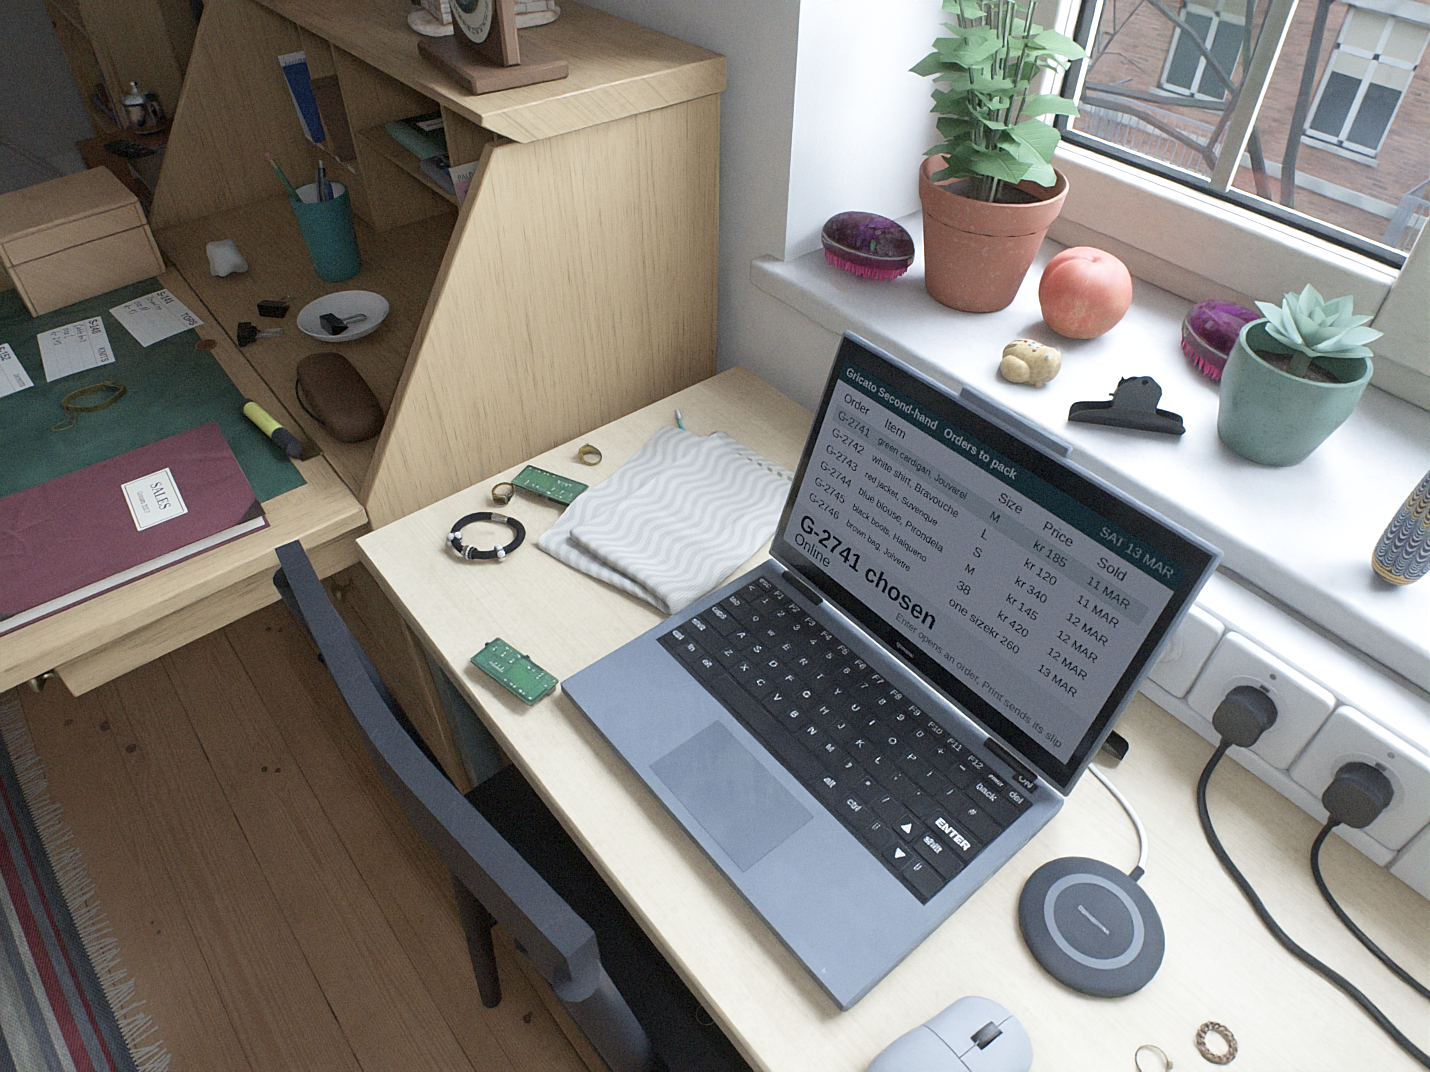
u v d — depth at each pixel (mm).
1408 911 596
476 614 783
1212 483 709
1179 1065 529
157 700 1613
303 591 619
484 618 780
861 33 856
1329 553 654
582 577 816
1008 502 624
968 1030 515
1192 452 737
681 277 990
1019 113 817
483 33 783
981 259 839
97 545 817
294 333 1115
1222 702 640
